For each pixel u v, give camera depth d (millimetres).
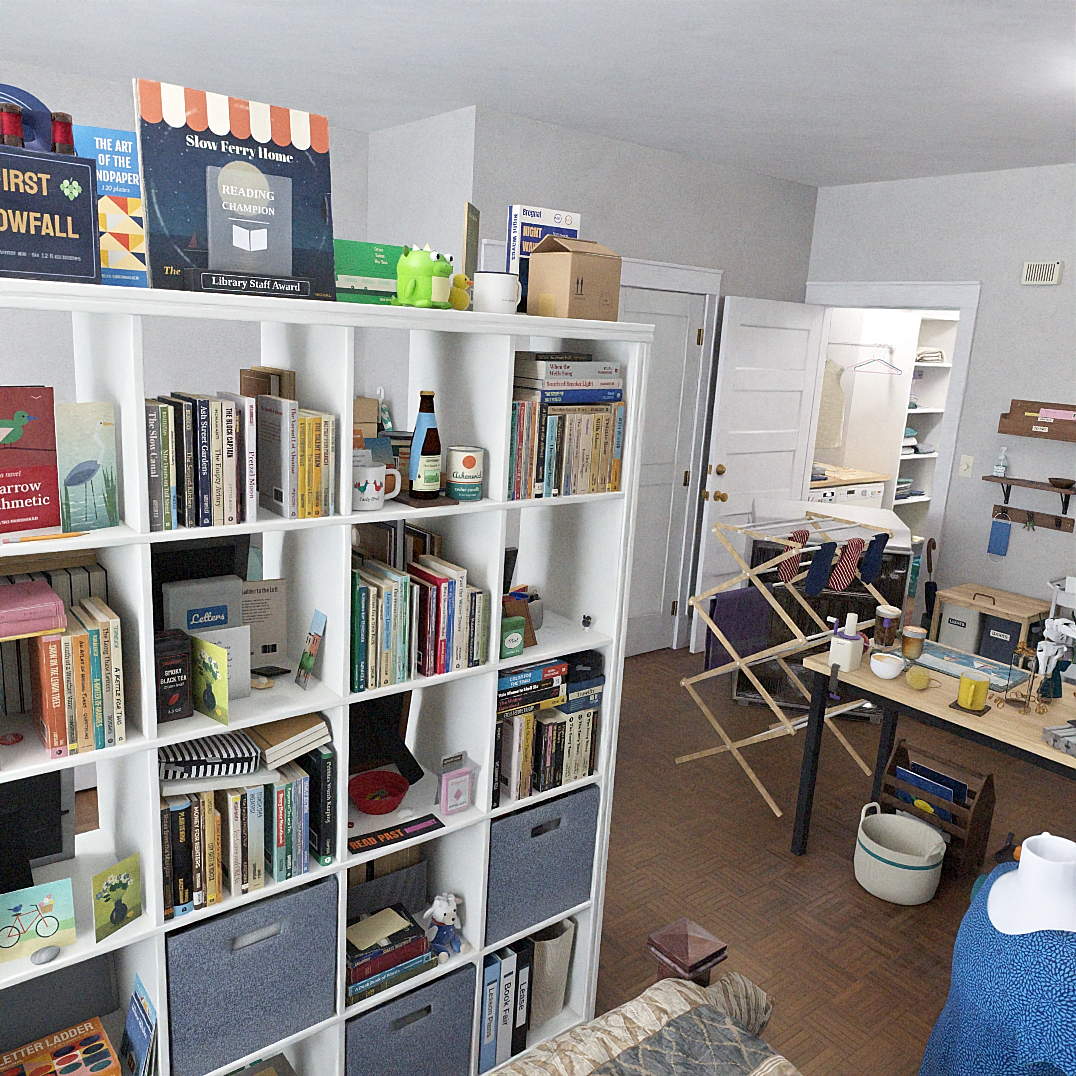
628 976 2605
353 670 1735
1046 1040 1644
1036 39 2650
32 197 1258
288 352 1760
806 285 5452
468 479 1828
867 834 3208
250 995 1732
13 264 1260
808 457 5623
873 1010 2529
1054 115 3459
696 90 3407
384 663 1768
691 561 5291
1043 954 1671
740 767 3927
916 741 4294
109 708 1458
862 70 3042
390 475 1836
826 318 5441
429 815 1983
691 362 4979
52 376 3896
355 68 3384
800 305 5218
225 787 1618
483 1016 2146
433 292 1665
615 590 2127
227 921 1664
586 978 2352
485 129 3884
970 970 1813
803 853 3280
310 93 3803
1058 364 4399
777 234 5193
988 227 4596
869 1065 2333
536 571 2357
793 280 5367
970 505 4800
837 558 3880
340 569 1670
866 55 2885
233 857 1652
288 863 1728
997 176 4539
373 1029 1939
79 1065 1601
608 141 4305
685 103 3605
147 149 1398
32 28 3124
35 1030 1760
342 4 2702
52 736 1412
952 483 4865
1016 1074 1739
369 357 4750
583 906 2283
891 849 3239
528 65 3213
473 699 2004
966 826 3230
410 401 2096
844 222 5219
